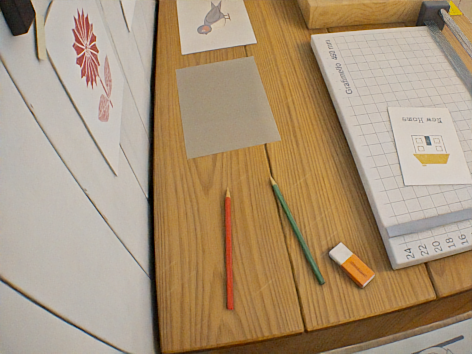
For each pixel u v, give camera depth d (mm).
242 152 611
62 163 284
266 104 674
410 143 591
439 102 650
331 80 673
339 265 500
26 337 181
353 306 470
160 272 488
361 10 796
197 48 762
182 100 675
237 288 480
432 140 596
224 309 463
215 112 660
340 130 645
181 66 731
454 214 512
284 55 757
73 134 315
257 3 868
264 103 675
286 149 618
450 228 505
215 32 795
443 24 804
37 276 213
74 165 308
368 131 605
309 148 620
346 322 462
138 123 574
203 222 535
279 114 662
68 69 311
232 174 586
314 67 738
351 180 585
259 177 584
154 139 623
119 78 482
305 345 600
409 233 497
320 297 476
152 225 565
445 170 561
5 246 184
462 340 338
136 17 643
